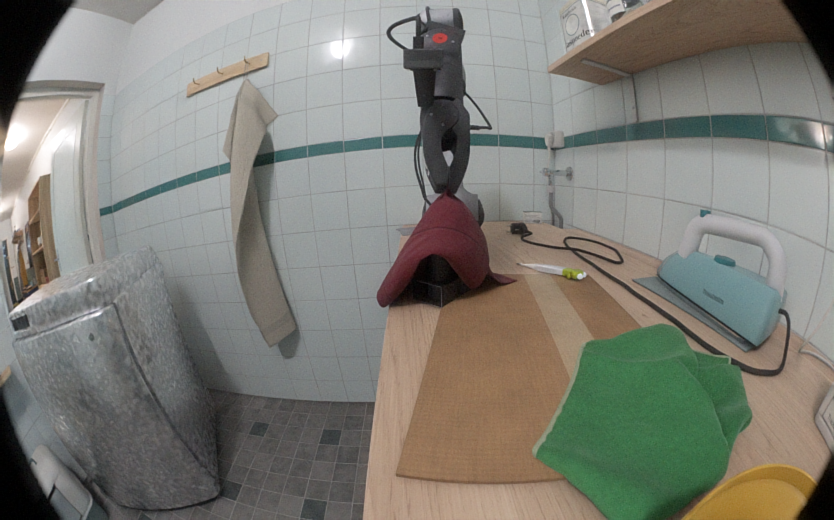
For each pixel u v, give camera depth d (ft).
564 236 2.607
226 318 3.803
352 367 4.181
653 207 1.772
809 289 0.367
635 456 0.386
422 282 1.233
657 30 0.810
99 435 0.975
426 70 0.852
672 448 0.360
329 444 3.476
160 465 1.533
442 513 0.379
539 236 2.619
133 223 3.121
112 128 2.411
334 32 2.667
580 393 0.622
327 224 3.487
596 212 2.636
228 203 3.270
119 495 0.944
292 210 3.393
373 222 3.523
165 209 3.155
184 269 3.494
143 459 1.375
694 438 0.336
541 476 0.421
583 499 0.354
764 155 0.607
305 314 3.856
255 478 2.635
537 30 2.771
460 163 1.153
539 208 3.592
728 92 0.718
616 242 2.347
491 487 0.427
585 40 1.337
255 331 3.901
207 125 2.865
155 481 1.426
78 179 1.999
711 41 0.584
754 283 0.582
